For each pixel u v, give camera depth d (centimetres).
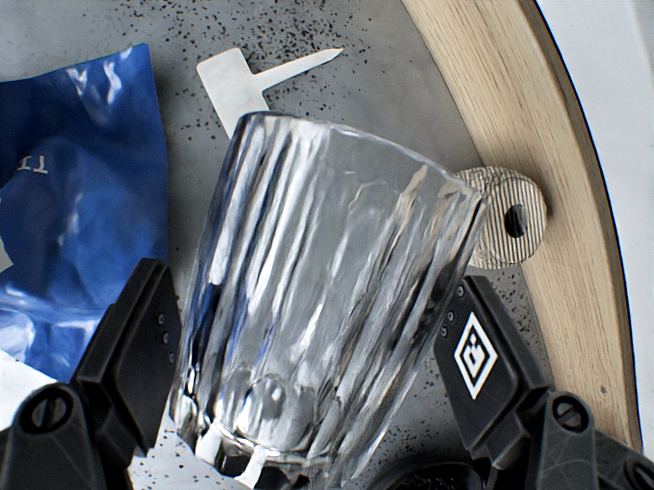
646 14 10.5
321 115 24.1
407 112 25.6
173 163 22.0
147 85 19.7
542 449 5.3
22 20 17.8
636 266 16.5
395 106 25.4
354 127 24.8
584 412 6.0
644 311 17.1
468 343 8.6
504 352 7.2
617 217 16.4
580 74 14.1
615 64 12.1
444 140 26.7
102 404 5.6
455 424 30.9
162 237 18.7
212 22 21.3
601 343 23.9
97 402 5.5
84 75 18.5
